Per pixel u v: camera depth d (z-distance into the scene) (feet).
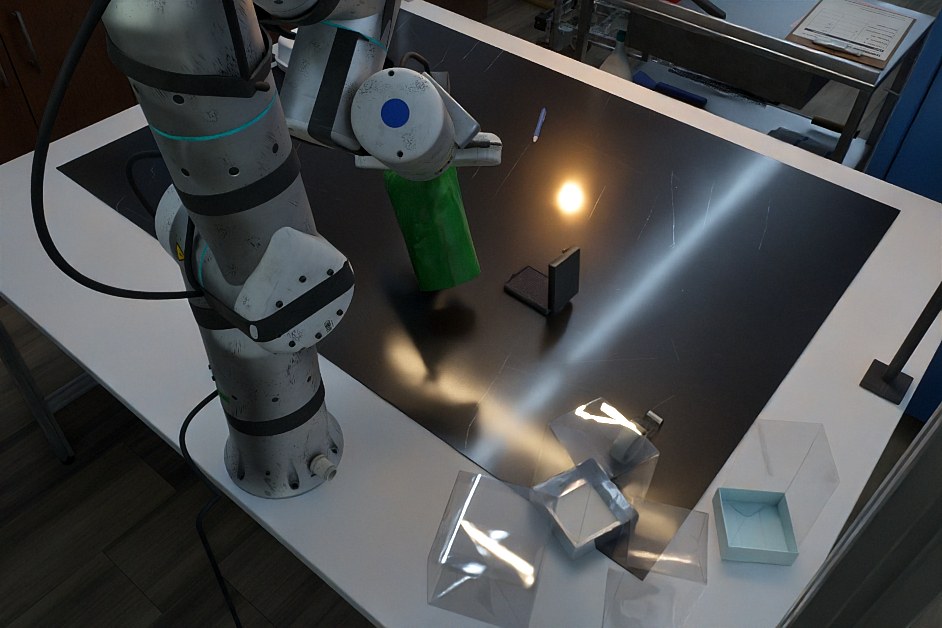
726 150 5.336
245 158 2.020
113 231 4.539
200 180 2.044
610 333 4.076
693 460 3.530
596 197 4.909
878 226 4.793
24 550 5.913
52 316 4.045
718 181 5.075
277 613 5.635
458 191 3.934
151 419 3.605
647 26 6.603
